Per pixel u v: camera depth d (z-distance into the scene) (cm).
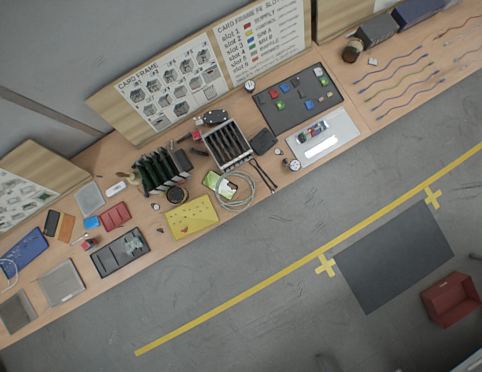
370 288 183.0
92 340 187.4
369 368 178.8
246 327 184.5
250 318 184.9
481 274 180.5
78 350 187.1
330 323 182.5
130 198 107.1
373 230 186.4
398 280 182.7
